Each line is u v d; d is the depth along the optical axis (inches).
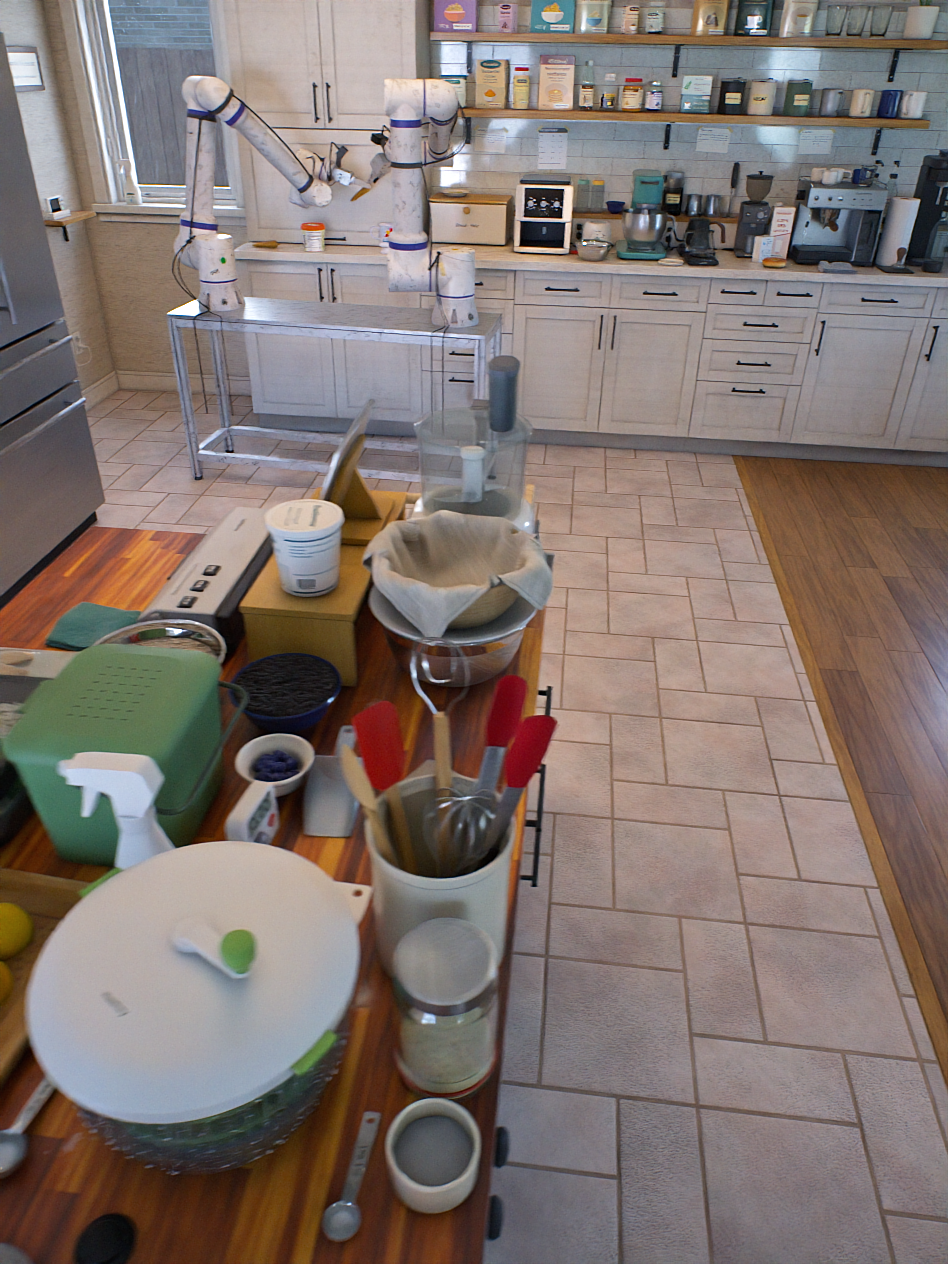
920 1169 64.25
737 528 152.61
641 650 120.59
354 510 57.74
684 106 162.95
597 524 153.13
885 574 139.58
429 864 37.78
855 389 168.92
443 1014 28.27
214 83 140.12
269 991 27.27
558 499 161.61
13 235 119.35
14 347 121.49
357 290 170.29
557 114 162.81
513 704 33.46
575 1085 69.25
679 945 80.42
